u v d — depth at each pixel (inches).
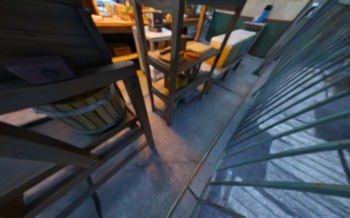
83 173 21.90
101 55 14.42
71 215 31.92
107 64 14.91
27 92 9.81
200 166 39.47
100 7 245.89
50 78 9.82
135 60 101.16
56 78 10.05
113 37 78.80
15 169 18.95
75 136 22.87
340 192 8.93
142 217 32.24
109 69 13.29
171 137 49.93
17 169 18.95
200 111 63.95
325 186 9.55
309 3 106.67
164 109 54.80
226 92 81.00
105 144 44.72
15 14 9.54
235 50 71.61
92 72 12.40
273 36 127.25
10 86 9.61
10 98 9.51
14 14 9.53
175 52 23.27
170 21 79.39
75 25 11.52
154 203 34.26
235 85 89.48
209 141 50.78
